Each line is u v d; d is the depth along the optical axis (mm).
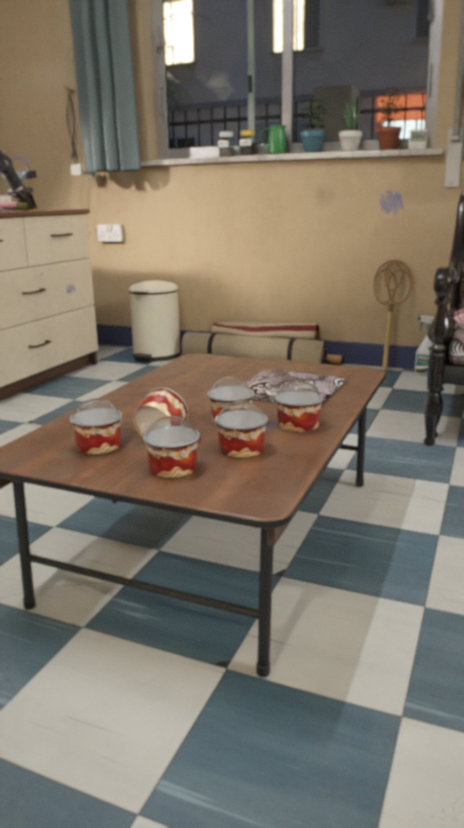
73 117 3161
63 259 2743
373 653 1092
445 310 1929
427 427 1988
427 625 1161
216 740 917
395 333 2911
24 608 1224
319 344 2875
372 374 1617
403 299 2801
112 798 825
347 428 1240
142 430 1189
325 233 2894
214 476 1033
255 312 3151
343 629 1156
